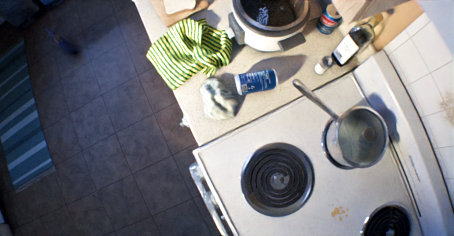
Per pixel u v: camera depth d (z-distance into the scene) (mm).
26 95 1833
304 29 882
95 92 1820
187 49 861
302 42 752
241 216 780
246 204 787
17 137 1770
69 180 1707
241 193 793
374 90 767
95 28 1919
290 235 764
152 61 894
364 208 770
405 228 736
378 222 746
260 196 789
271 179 798
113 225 1647
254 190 781
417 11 519
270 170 803
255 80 786
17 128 1784
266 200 786
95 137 1760
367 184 784
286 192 789
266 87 797
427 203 672
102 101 1806
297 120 828
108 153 1738
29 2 1746
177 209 1662
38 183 1705
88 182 1703
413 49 590
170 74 854
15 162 1733
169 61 856
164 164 1716
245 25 729
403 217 755
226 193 794
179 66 850
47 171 1718
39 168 1722
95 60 1866
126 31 1901
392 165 791
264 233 768
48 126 1784
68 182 1705
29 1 1739
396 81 690
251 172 791
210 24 893
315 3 902
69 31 1927
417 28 540
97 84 1830
